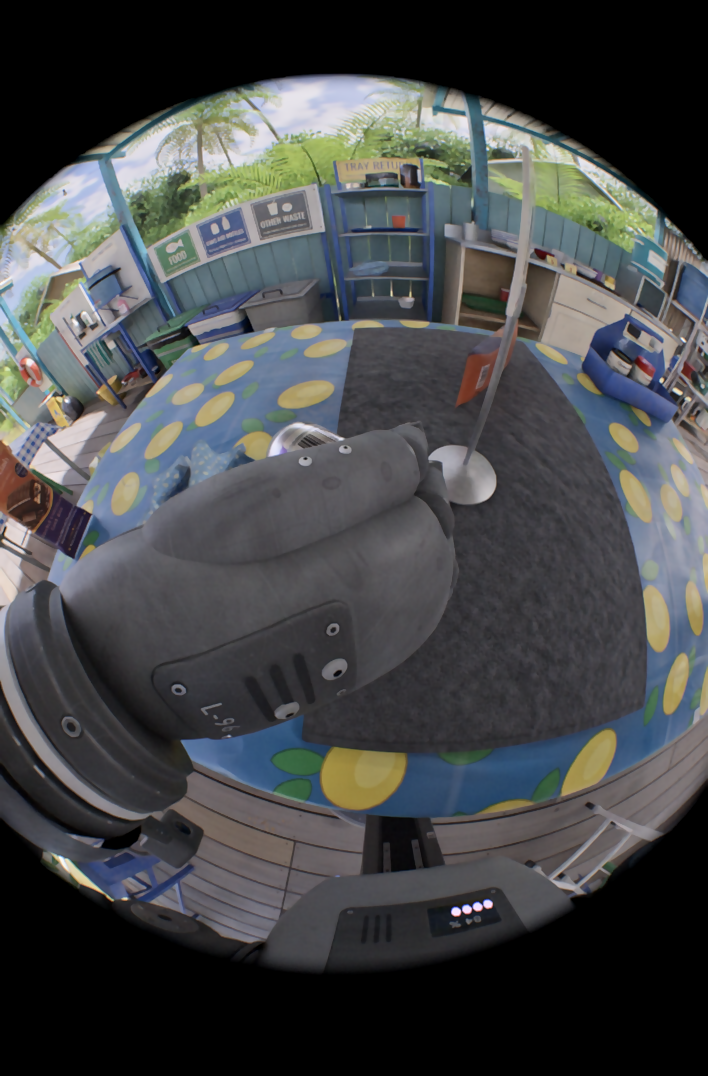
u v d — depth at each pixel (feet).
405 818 1.036
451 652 0.564
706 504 0.524
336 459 0.171
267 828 1.757
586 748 0.354
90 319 4.231
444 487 0.282
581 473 0.731
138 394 6.717
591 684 0.435
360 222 3.050
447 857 1.290
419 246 3.353
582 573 0.581
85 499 1.050
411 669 0.564
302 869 1.382
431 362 1.098
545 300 2.625
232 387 1.223
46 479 4.125
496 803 0.354
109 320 4.384
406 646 0.223
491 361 0.768
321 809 1.901
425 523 0.205
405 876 0.273
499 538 0.674
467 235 2.508
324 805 0.427
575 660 0.481
